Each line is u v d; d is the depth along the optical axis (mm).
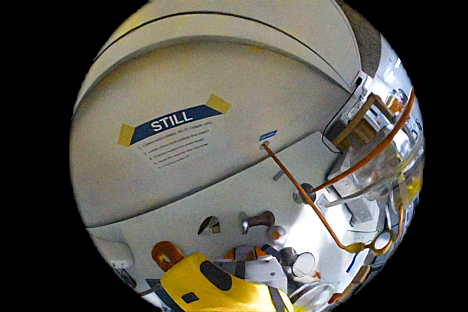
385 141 61
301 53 74
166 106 88
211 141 171
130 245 94
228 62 89
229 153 237
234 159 275
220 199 257
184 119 113
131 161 96
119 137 65
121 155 79
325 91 262
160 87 70
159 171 146
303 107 264
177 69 68
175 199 260
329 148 461
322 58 90
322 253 168
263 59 104
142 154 103
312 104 282
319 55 83
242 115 167
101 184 59
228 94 123
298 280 88
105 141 50
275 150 419
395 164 90
